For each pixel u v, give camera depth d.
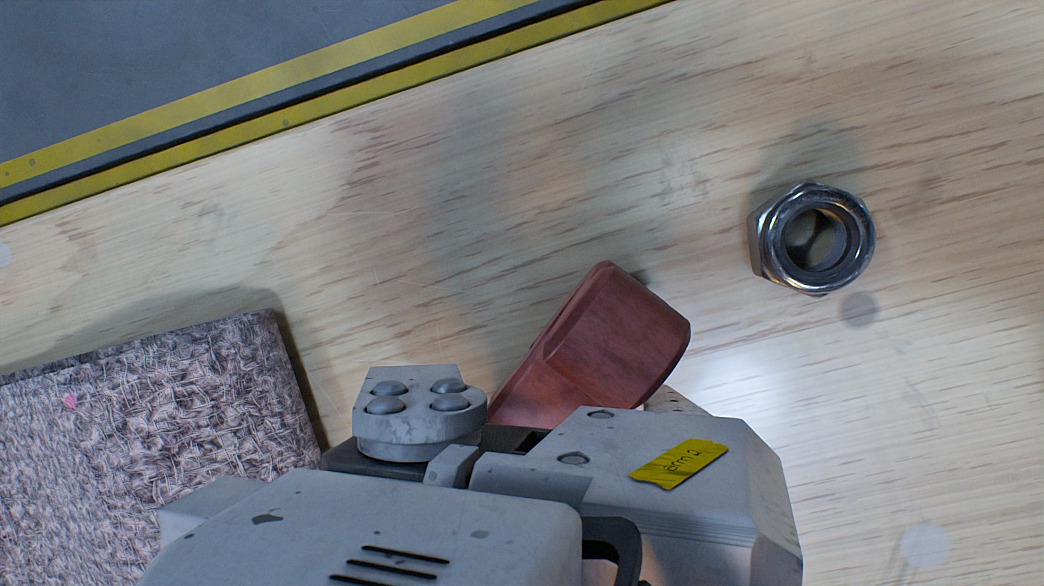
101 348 0.228
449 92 0.202
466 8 1.010
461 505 0.056
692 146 0.195
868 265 0.192
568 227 0.202
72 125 1.118
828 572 0.205
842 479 0.201
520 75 0.198
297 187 0.212
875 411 0.197
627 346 0.133
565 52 0.196
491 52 1.018
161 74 1.086
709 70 0.191
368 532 0.051
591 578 0.074
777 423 0.201
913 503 0.199
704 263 0.198
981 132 0.184
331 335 0.217
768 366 0.200
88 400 0.181
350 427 0.220
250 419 0.193
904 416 0.196
